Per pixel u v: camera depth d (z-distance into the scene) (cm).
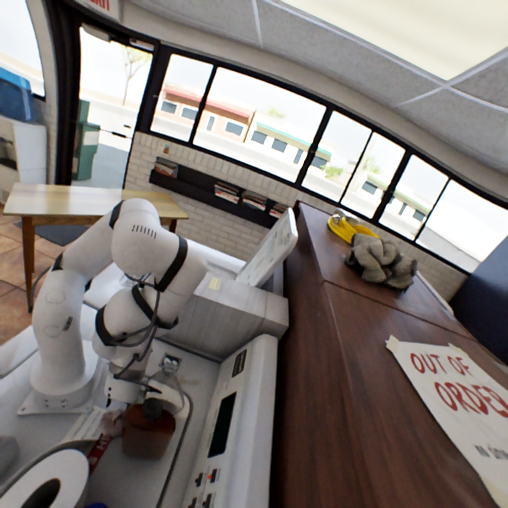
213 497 31.8
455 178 196.5
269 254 86.5
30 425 38.4
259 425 39.3
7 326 127.8
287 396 47.6
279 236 88.9
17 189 127.5
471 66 94.3
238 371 56.9
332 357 37.8
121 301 38.1
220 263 118.5
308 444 31.7
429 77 109.1
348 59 130.8
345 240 82.9
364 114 184.5
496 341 183.1
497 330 185.1
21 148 199.7
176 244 36.2
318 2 93.6
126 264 32.1
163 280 36.3
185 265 36.7
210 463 38.3
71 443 34.5
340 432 26.5
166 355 64.4
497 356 179.4
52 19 180.8
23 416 39.0
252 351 59.0
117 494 35.1
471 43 85.5
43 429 38.4
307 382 42.2
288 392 48.1
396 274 59.3
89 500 33.9
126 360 42.4
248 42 166.9
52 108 209.6
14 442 33.5
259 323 63.1
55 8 179.6
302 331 55.9
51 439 37.7
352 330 37.3
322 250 65.6
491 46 84.9
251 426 39.1
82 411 42.5
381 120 184.2
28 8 182.5
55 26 182.3
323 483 24.8
